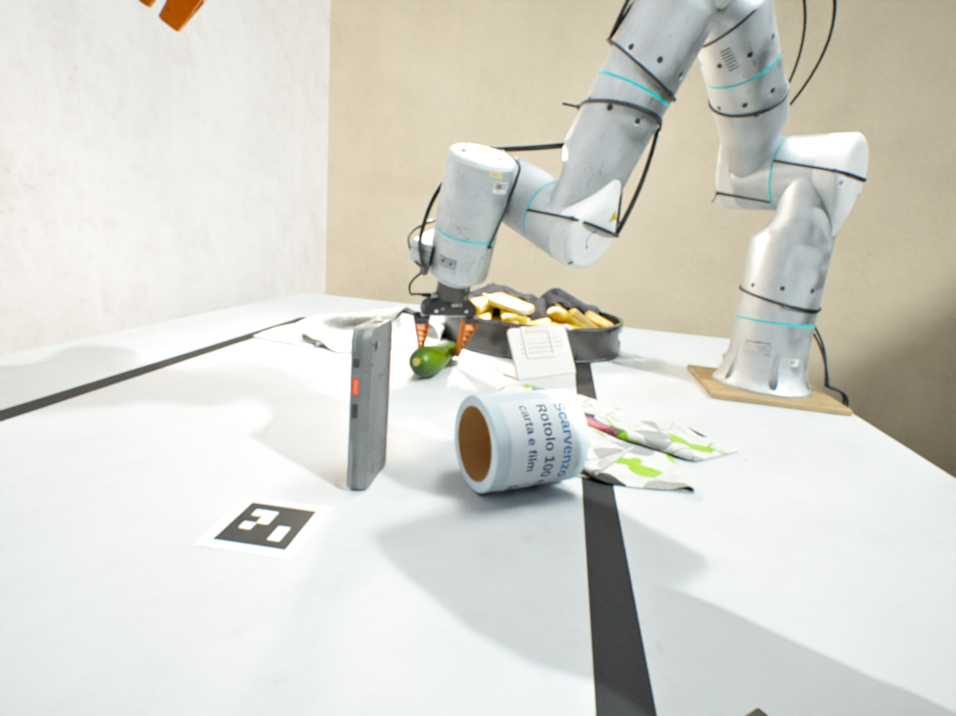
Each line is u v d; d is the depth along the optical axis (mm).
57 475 482
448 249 802
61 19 971
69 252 1040
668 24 645
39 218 975
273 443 585
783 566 436
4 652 294
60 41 974
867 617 382
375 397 492
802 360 912
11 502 435
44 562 368
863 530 505
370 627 333
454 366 968
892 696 315
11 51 896
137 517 428
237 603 344
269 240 1699
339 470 535
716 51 769
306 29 1760
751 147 863
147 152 1192
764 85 790
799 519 515
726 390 920
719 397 895
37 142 955
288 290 1849
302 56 1756
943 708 310
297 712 273
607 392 885
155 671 290
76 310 1070
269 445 579
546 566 409
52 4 952
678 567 422
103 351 878
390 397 769
